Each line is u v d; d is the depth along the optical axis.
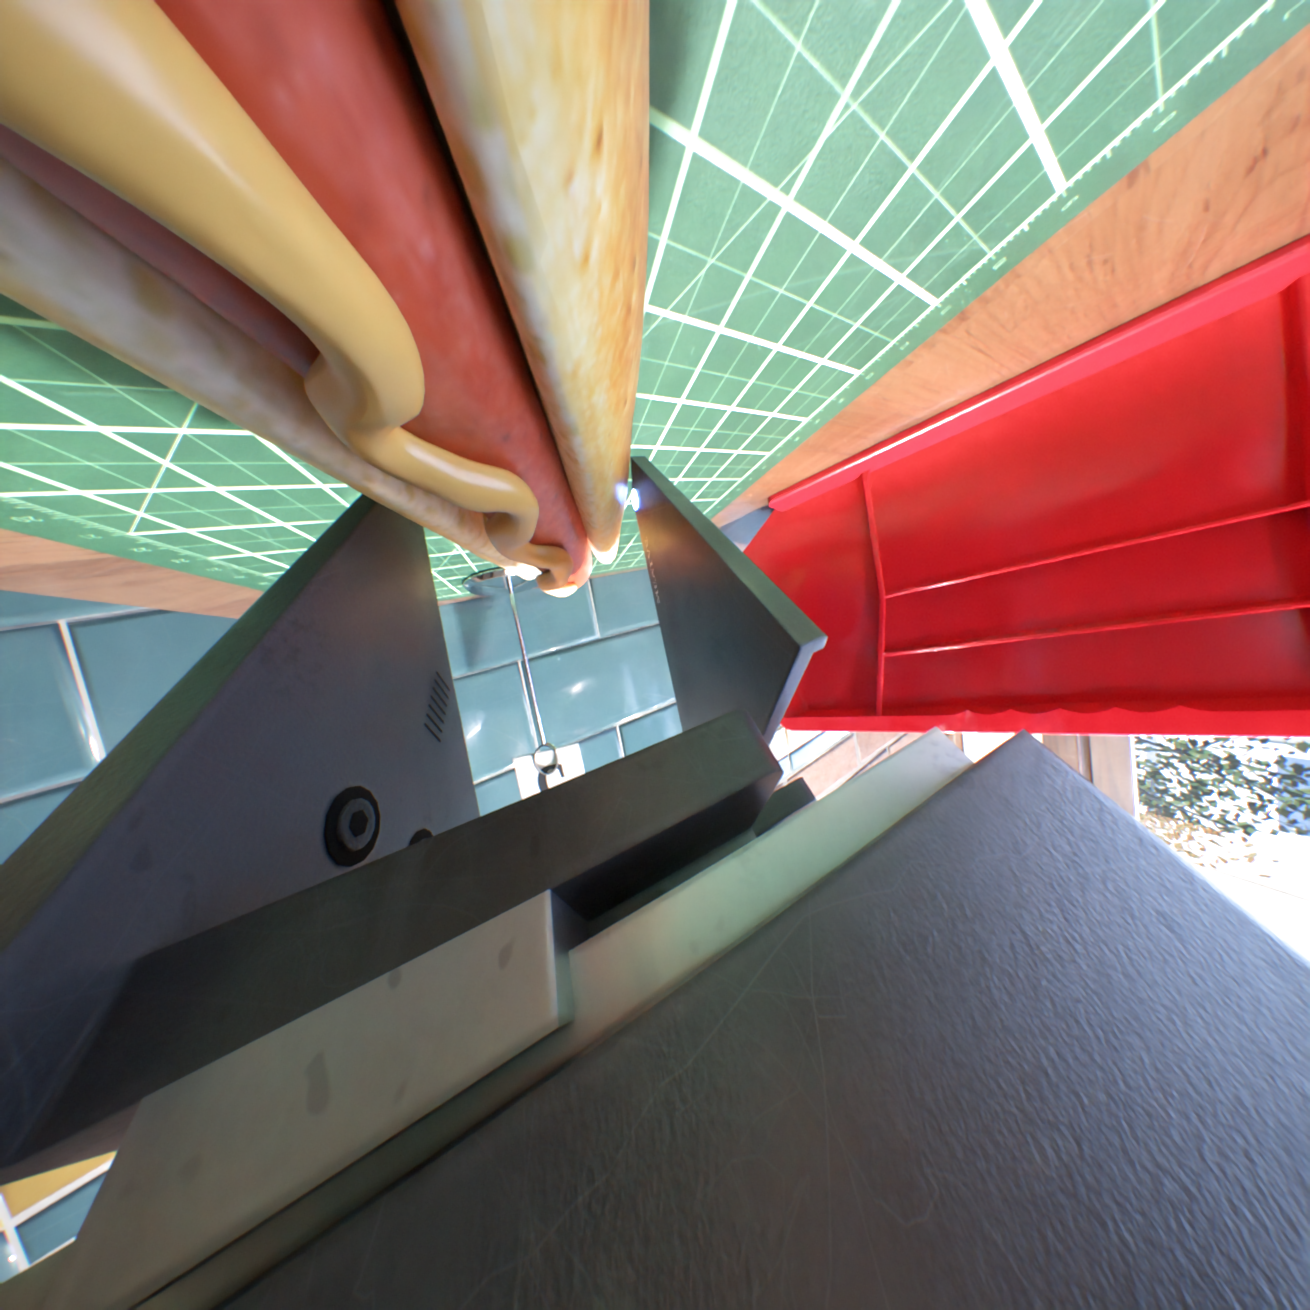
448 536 0.054
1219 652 0.132
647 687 0.389
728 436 0.132
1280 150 0.072
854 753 0.586
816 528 0.231
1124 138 0.060
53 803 0.193
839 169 0.054
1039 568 0.163
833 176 0.055
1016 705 0.175
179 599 0.142
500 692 0.314
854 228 0.064
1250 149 0.070
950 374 0.134
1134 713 0.141
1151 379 0.134
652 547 0.076
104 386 0.055
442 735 0.059
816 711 0.247
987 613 0.179
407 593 0.057
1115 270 0.097
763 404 0.116
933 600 0.193
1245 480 0.123
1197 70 0.052
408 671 0.052
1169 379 0.131
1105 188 0.068
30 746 0.189
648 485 0.069
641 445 0.122
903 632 0.206
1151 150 0.063
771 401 0.116
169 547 0.102
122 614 0.209
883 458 0.194
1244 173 0.075
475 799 0.067
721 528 0.289
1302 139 0.070
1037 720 0.162
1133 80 0.051
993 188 0.063
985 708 0.181
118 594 0.124
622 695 0.374
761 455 0.158
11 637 0.187
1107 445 0.144
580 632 0.353
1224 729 0.127
